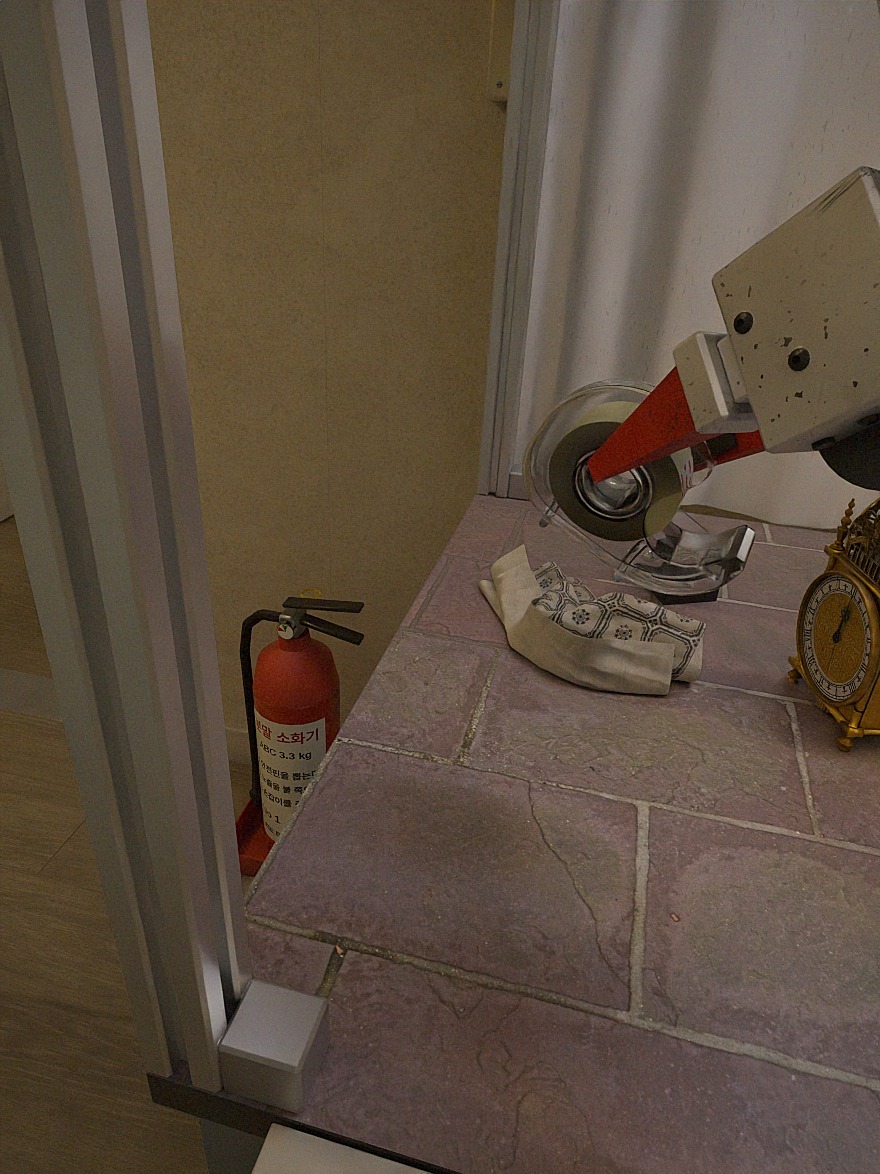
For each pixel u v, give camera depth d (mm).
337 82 930
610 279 684
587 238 670
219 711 221
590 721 461
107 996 1083
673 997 310
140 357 166
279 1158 257
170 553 188
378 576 1241
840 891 361
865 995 315
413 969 316
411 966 317
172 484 180
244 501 1235
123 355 153
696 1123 270
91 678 191
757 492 735
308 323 1076
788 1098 279
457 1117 268
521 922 337
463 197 956
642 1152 261
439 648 521
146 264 157
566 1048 290
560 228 683
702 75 595
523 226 640
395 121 935
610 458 288
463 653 517
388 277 1021
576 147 649
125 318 152
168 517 184
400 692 477
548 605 522
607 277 682
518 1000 306
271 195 1008
